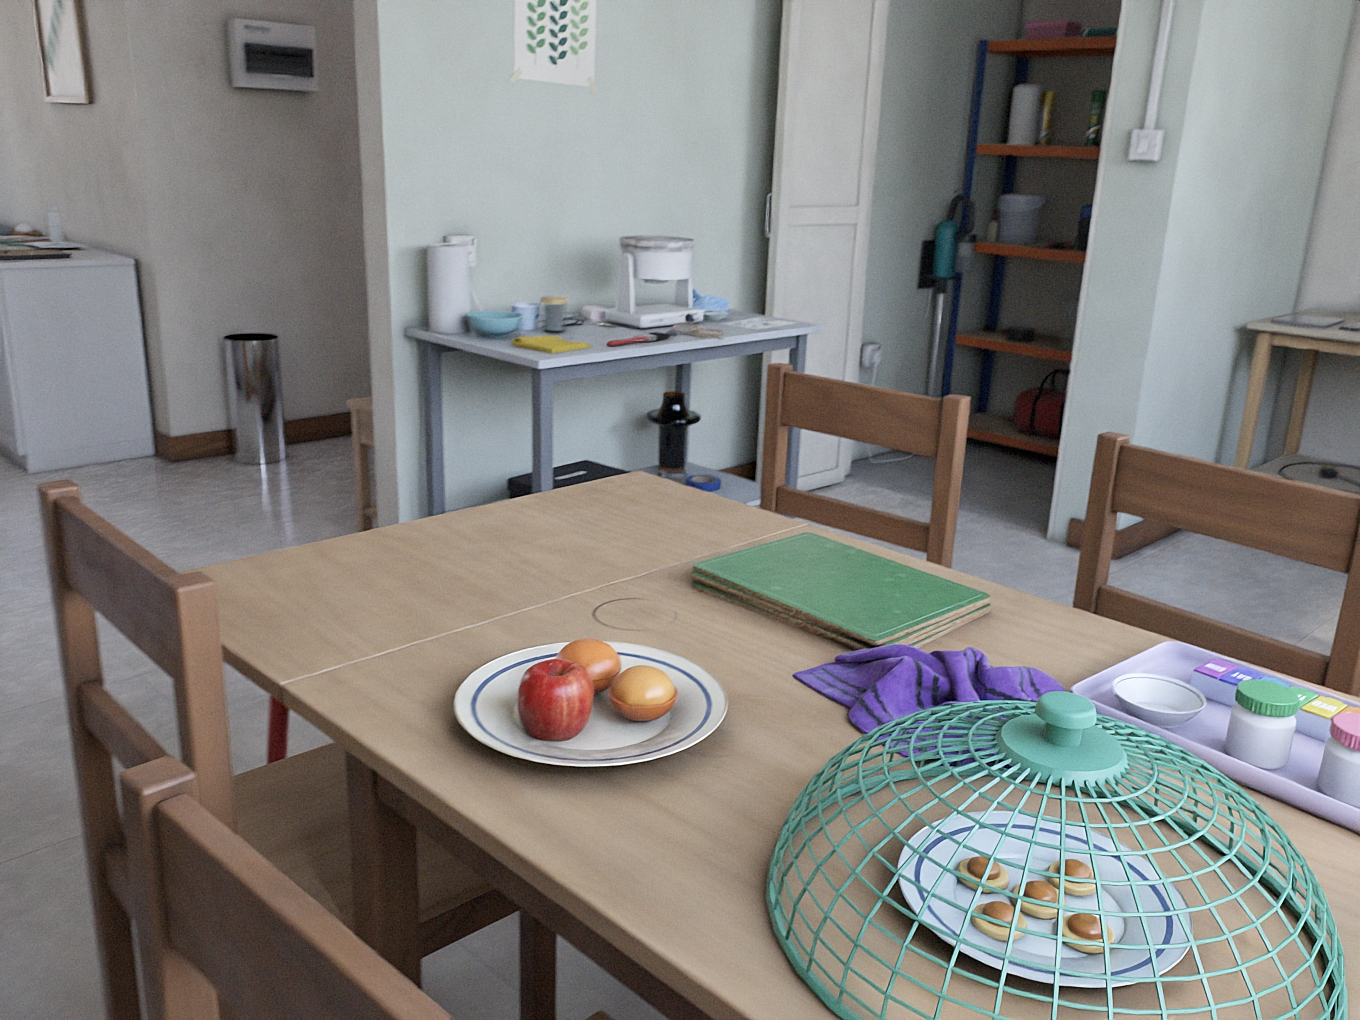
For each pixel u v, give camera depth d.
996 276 5.356
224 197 4.462
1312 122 4.188
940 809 0.966
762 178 4.175
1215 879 0.889
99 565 1.195
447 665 1.190
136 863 0.737
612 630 1.290
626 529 1.626
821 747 1.057
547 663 1.056
